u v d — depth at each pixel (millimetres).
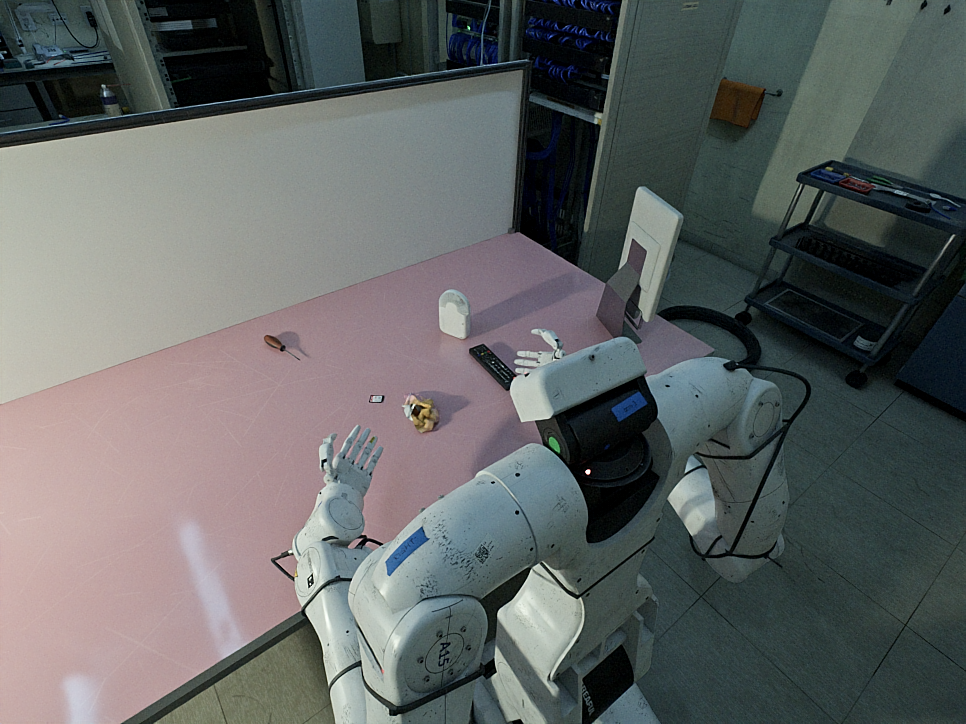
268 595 886
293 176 1334
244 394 1251
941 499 2017
